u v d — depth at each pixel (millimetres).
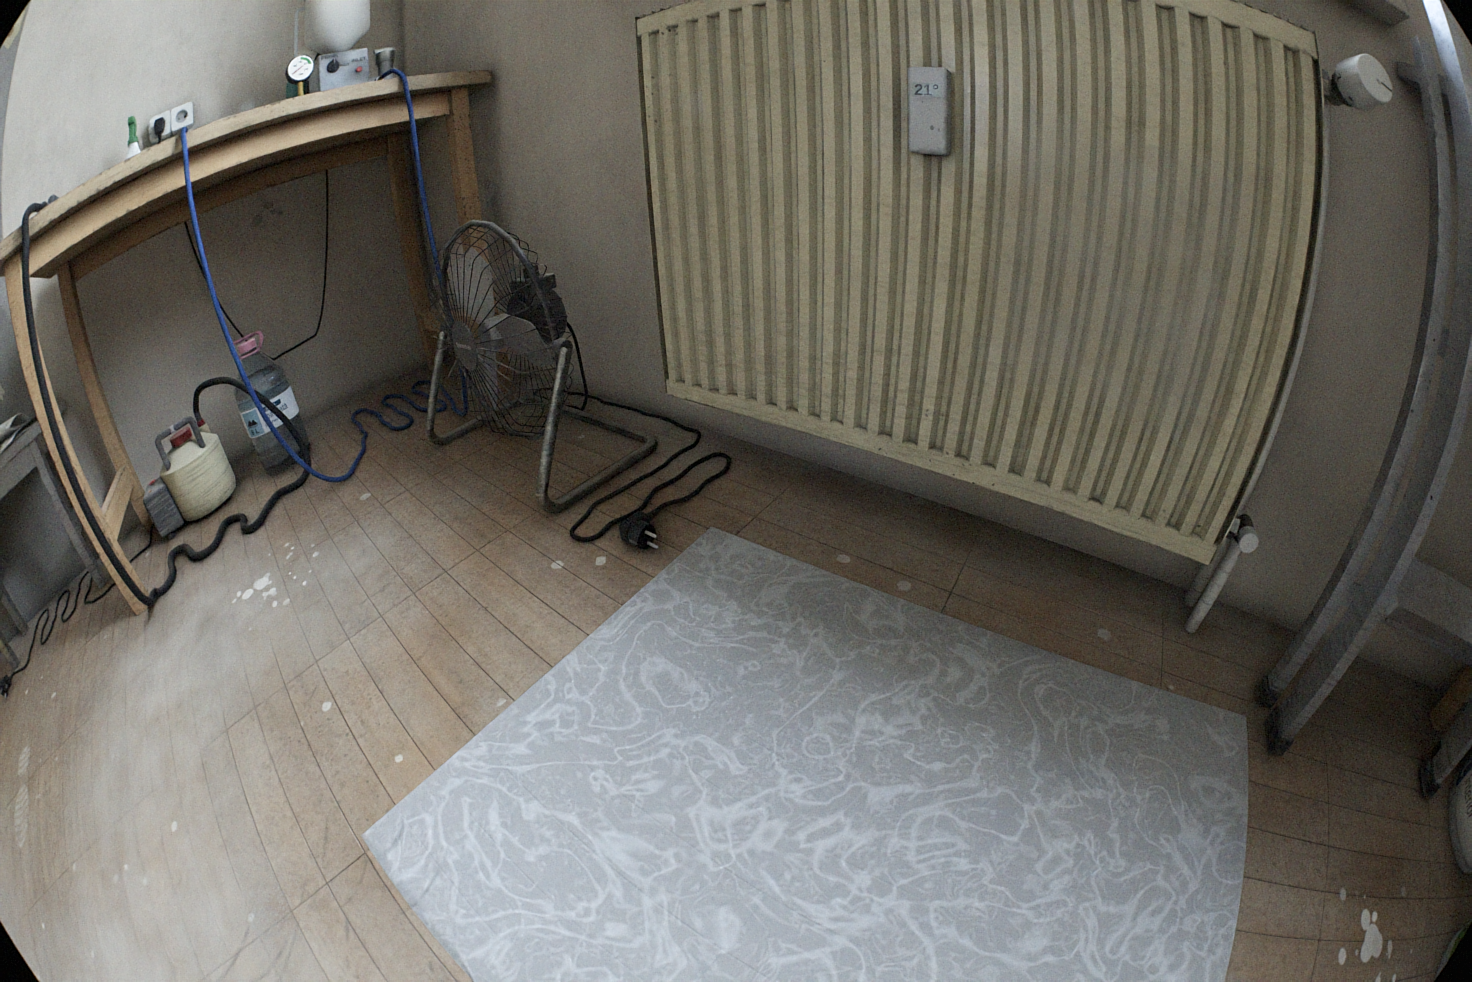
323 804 364
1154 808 331
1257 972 135
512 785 420
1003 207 418
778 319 639
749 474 868
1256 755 329
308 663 521
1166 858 284
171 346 795
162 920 154
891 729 465
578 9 678
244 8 519
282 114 535
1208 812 303
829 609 608
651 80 557
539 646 572
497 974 262
